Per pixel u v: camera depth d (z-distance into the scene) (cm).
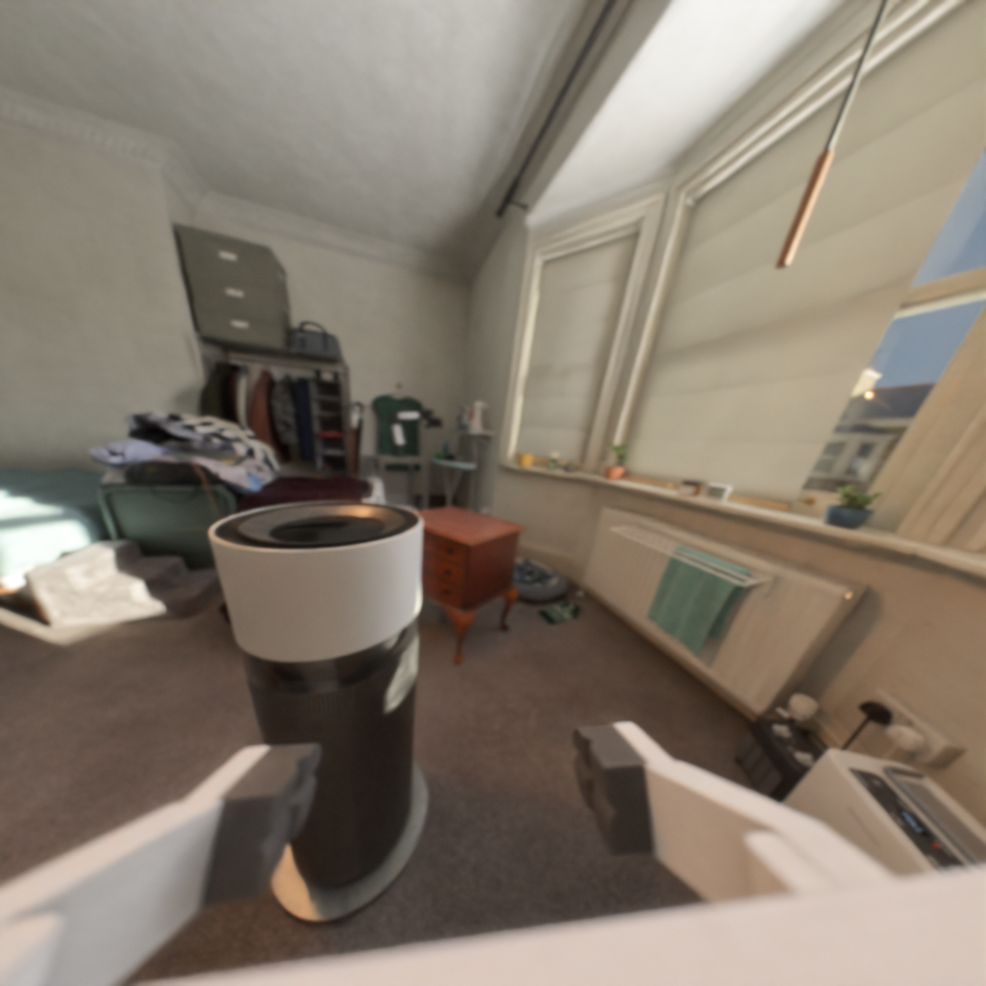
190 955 48.8
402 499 339.3
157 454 154.6
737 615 94.8
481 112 140.0
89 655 106.9
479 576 109.9
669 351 134.7
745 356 106.3
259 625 32.6
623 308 148.6
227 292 205.0
